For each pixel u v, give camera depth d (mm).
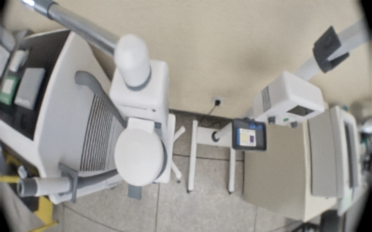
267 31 378
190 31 453
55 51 277
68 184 267
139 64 161
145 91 208
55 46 282
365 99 418
